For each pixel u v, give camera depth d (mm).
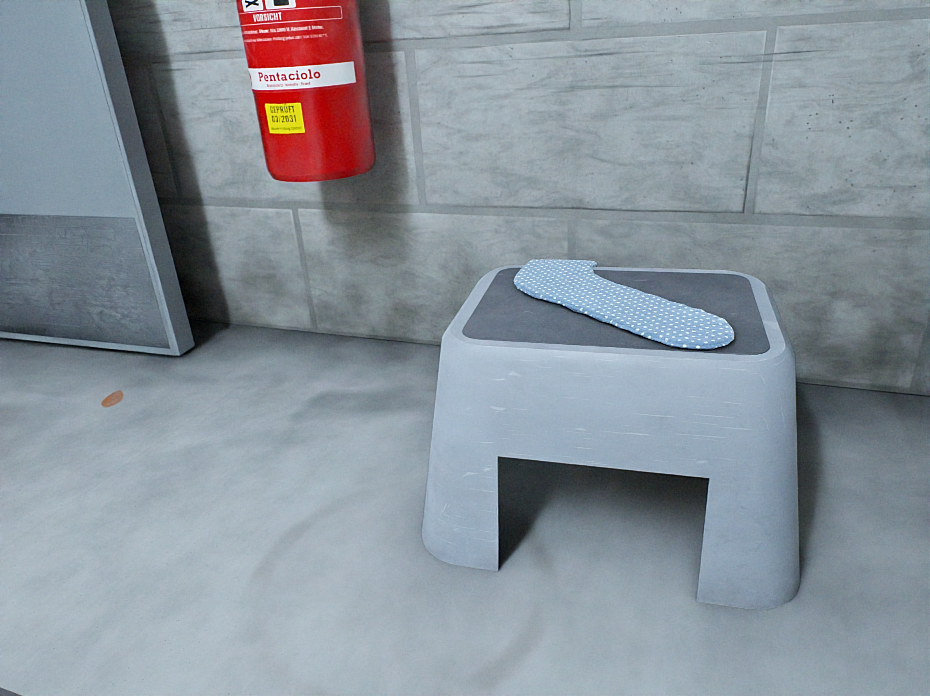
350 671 556
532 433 592
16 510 780
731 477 555
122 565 687
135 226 1023
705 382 537
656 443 564
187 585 656
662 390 549
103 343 1158
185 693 547
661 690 523
